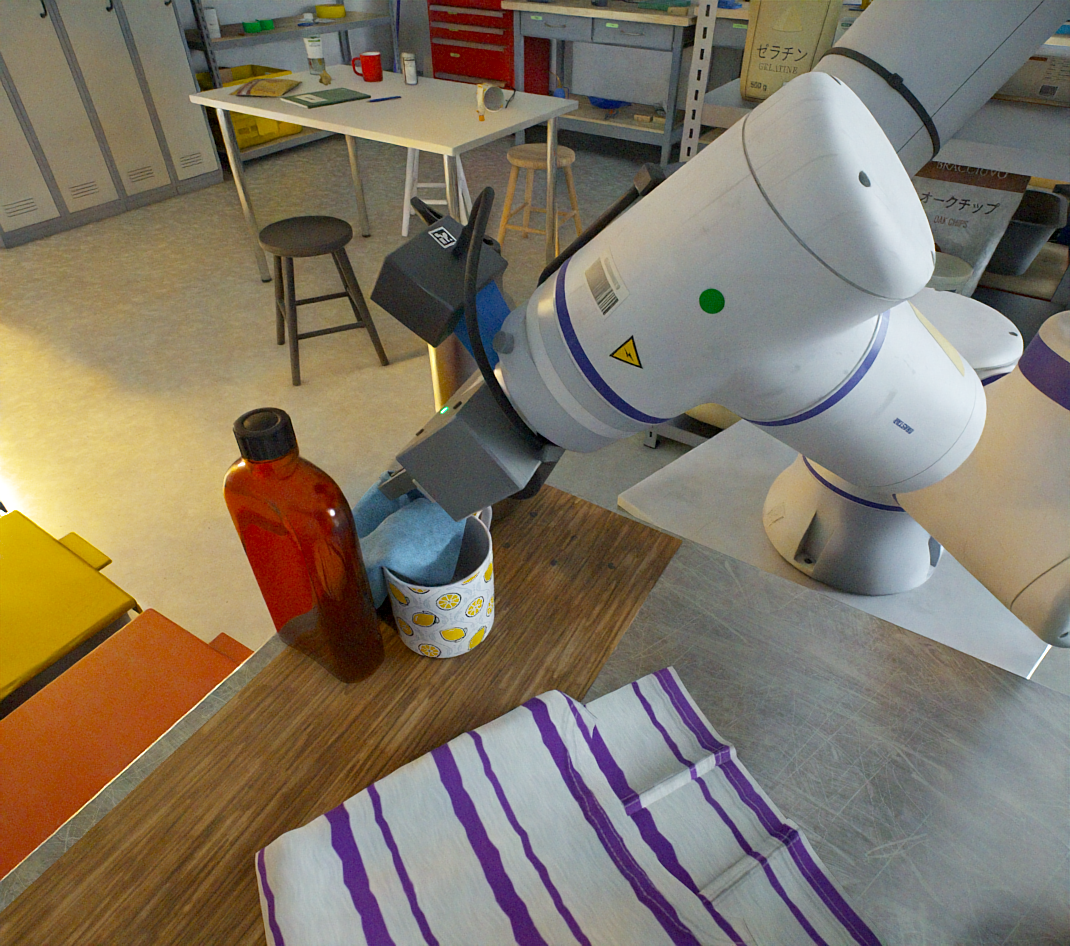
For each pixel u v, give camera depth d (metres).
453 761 0.434
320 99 2.451
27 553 0.970
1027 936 0.388
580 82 4.910
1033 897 0.403
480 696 0.494
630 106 4.626
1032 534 0.505
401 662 0.515
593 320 0.311
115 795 0.437
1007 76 0.421
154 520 1.844
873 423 0.348
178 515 1.860
